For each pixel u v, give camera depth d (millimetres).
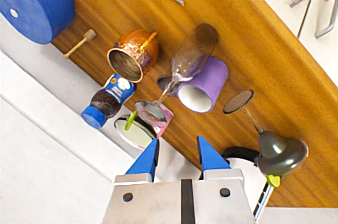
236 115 626
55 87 785
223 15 448
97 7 587
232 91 572
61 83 798
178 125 798
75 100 805
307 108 506
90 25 648
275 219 1095
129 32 534
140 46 514
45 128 695
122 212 139
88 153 732
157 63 628
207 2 444
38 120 690
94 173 773
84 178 755
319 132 535
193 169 955
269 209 1093
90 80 848
